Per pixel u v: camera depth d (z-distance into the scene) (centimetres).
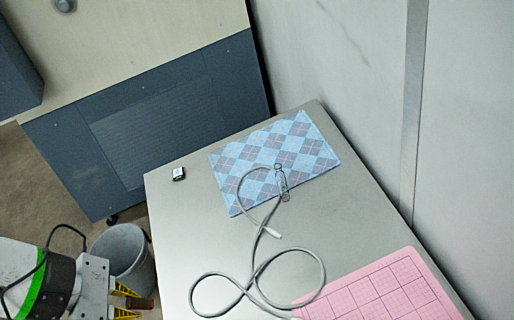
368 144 105.5
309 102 129.7
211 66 188.3
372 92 92.0
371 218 96.5
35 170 280.3
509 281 65.6
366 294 84.5
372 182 103.3
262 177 112.8
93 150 193.6
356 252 91.6
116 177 206.6
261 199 107.7
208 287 94.7
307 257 93.7
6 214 257.0
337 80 111.7
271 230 99.3
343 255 91.9
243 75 196.4
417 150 80.4
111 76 175.9
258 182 111.9
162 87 186.5
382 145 96.8
